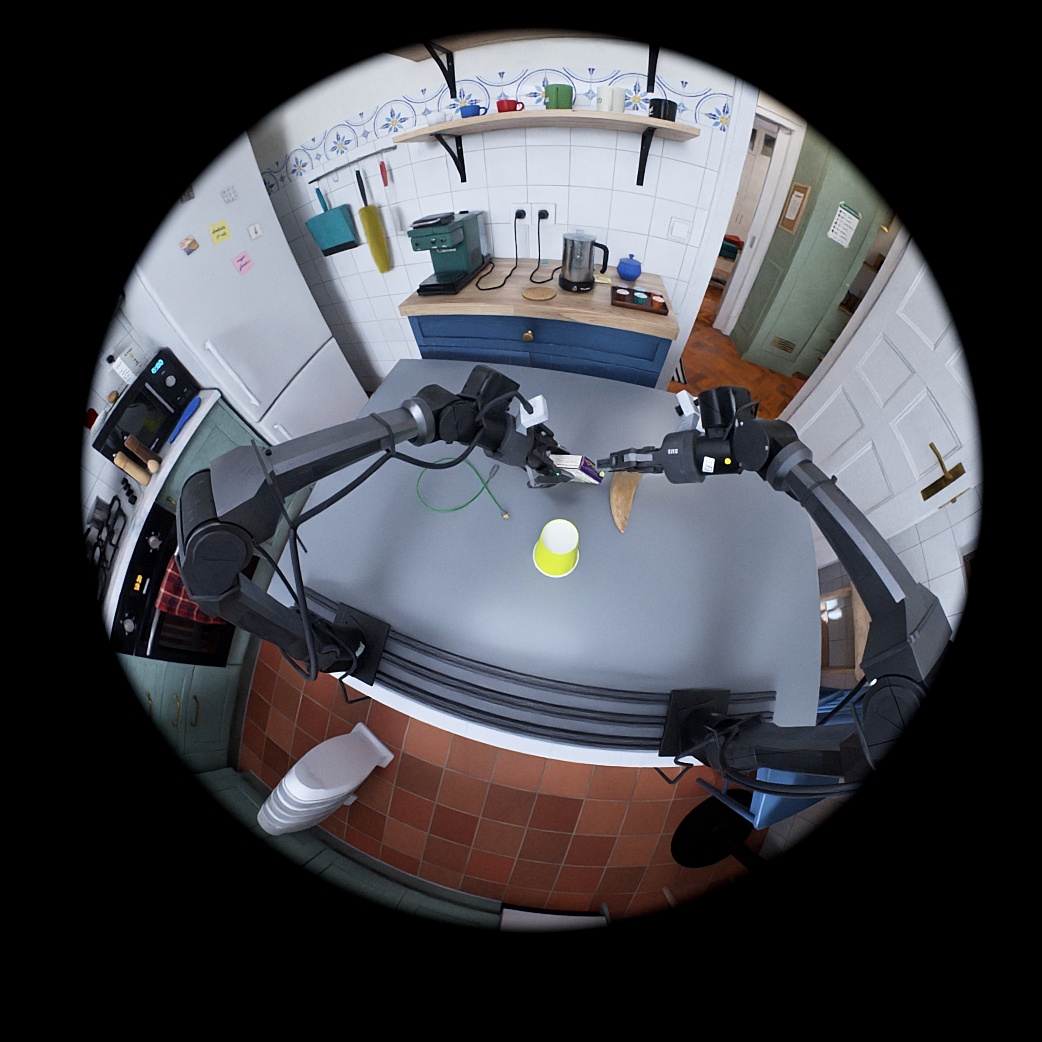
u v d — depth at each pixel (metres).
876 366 0.567
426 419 0.282
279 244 0.620
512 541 0.550
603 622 0.466
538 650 0.445
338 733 0.796
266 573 1.002
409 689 0.388
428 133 0.399
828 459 0.878
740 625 0.436
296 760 0.671
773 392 1.831
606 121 0.354
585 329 0.748
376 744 0.772
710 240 0.665
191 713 0.404
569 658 0.436
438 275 0.758
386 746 0.796
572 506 0.585
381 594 0.494
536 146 0.533
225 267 0.456
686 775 0.695
